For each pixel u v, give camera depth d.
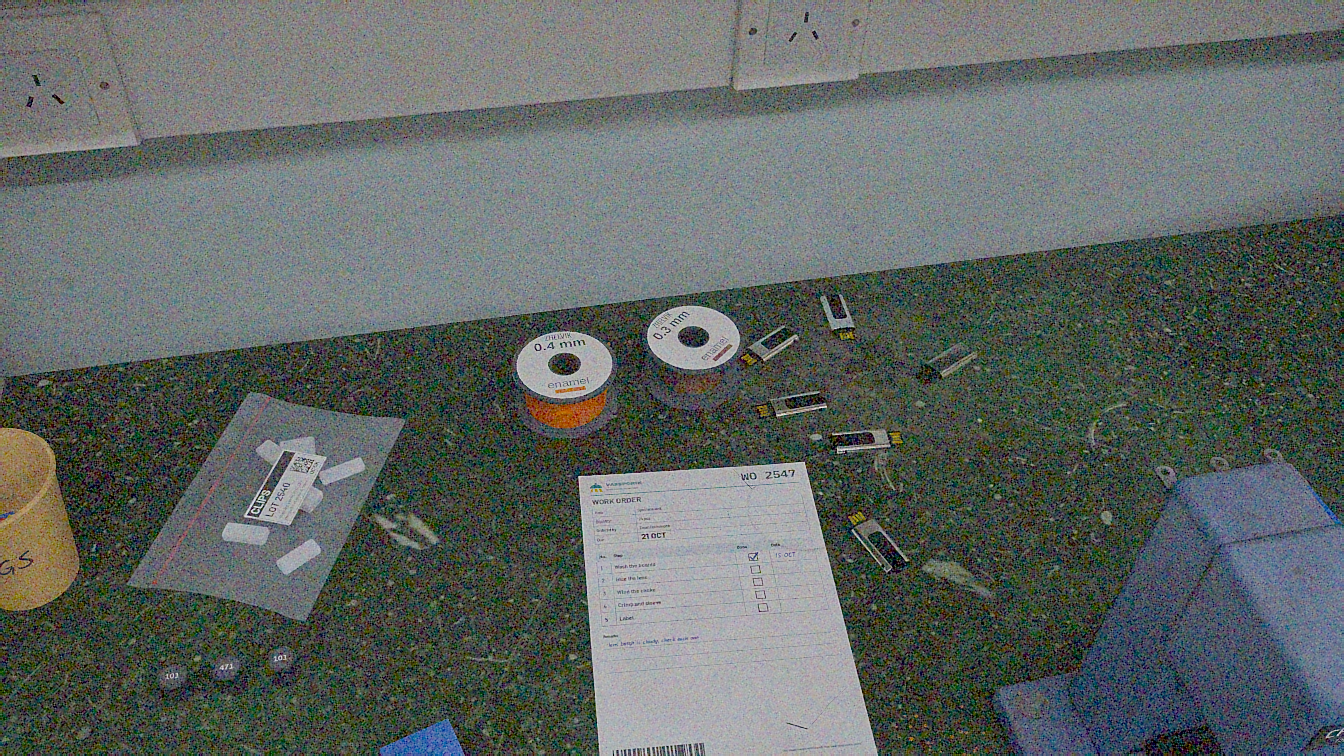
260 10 0.689
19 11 0.662
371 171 0.820
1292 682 0.462
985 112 0.899
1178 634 0.535
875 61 0.805
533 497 0.765
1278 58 0.924
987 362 0.866
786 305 0.902
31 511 0.645
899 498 0.774
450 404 0.819
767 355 0.855
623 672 0.678
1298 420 0.835
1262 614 0.478
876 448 0.798
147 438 0.789
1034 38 0.820
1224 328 0.900
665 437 0.805
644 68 0.770
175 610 0.698
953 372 0.852
